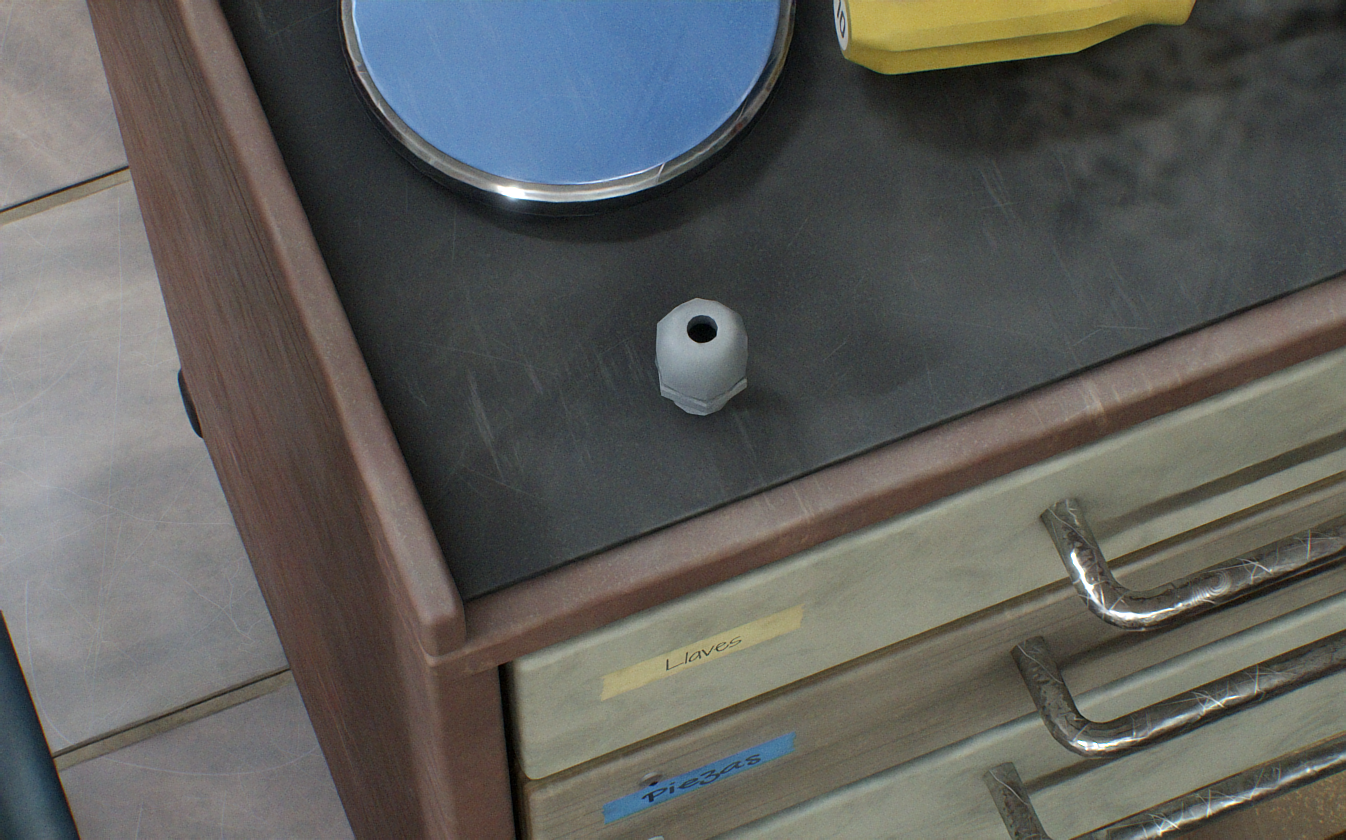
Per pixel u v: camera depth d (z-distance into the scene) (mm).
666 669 997
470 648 934
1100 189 985
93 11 1357
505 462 952
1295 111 995
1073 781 1234
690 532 946
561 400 959
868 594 1008
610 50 990
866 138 992
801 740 1091
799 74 1000
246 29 1007
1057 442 966
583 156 976
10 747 1091
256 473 1370
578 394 960
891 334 967
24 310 1871
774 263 976
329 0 1011
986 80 999
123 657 1790
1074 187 985
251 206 968
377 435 931
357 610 1105
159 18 1053
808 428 955
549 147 977
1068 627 1097
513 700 991
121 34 1245
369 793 1378
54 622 1798
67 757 1771
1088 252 977
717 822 1126
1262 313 972
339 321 945
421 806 1131
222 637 1795
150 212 1455
